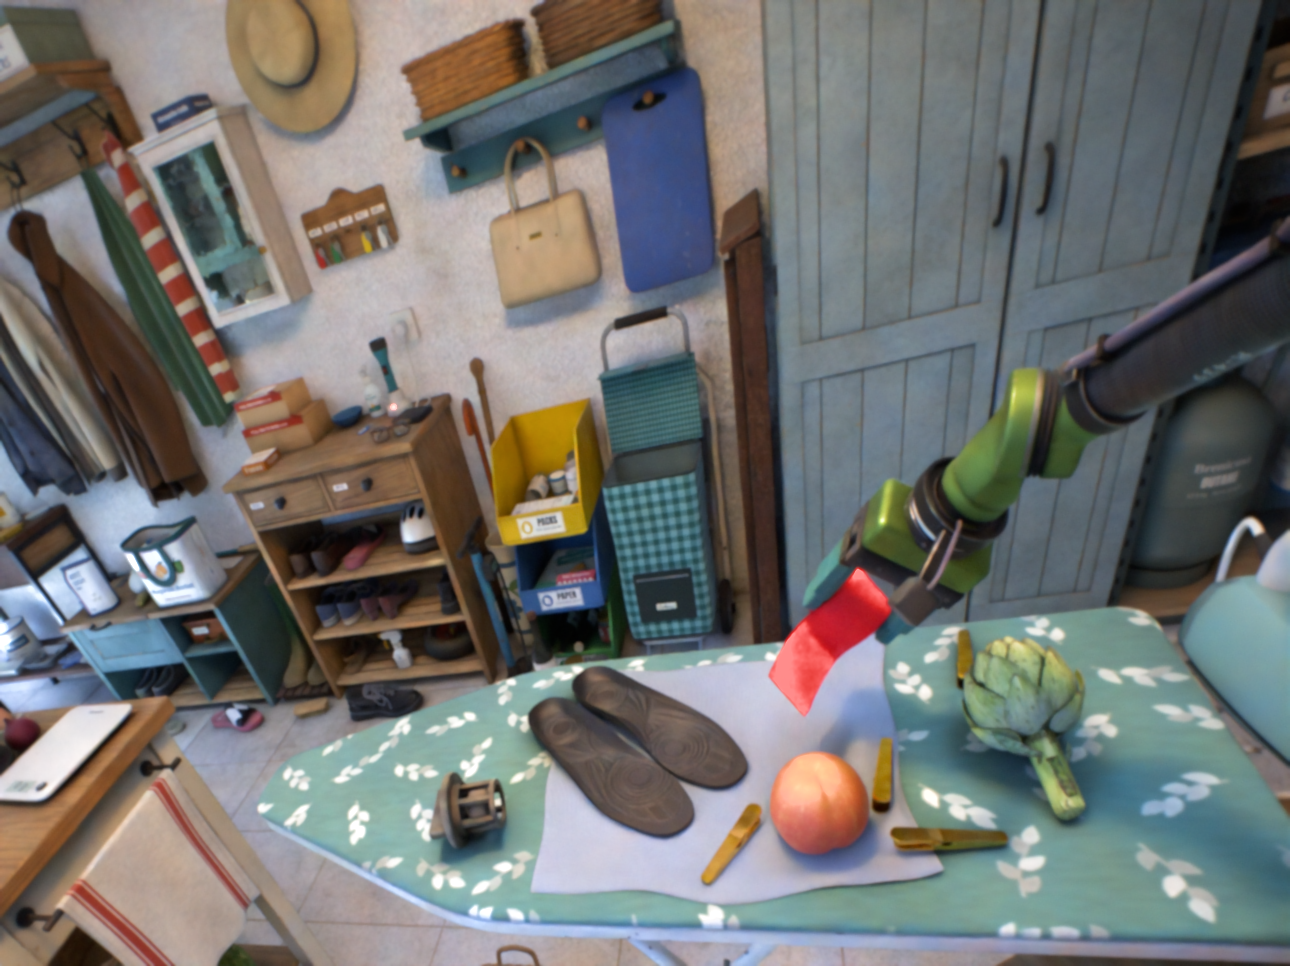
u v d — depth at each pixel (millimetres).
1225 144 1279
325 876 2150
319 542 2651
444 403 2334
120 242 2266
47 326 2536
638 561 2146
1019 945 548
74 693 3671
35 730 1300
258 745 2798
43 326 2531
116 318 2391
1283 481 1893
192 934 1299
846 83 1344
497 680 2649
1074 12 1222
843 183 1434
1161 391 366
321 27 1826
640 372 2021
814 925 591
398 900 1995
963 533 504
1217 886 521
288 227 2182
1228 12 1185
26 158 2214
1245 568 1915
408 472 2182
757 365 1719
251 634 2869
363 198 2077
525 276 2013
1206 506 1768
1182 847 549
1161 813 573
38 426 2783
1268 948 495
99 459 2756
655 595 2193
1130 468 1628
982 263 1463
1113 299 1447
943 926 559
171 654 2931
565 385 2297
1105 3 1212
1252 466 1717
